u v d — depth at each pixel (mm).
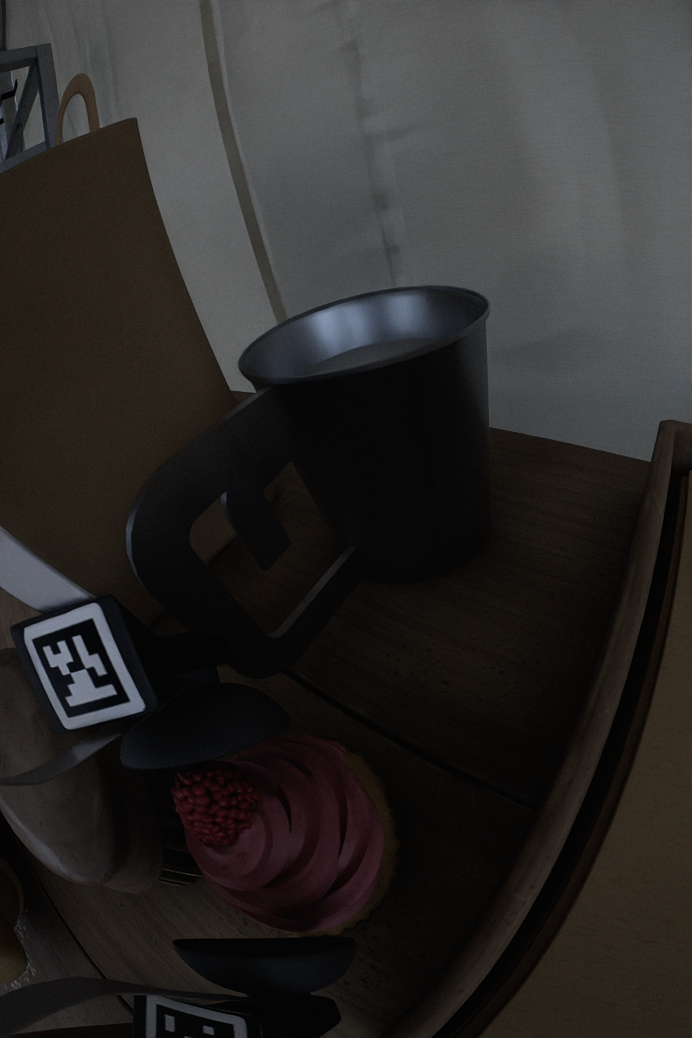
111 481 154
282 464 127
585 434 340
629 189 186
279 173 299
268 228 355
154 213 123
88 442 139
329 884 70
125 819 78
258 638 136
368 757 133
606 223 211
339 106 226
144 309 142
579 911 65
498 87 171
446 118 209
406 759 131
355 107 224
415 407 122
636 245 211
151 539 92
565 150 187
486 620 169
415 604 180
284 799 76
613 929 59
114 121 257
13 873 60
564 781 79
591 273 242
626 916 61
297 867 66
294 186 305
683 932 52
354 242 331
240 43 171
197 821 59
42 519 126
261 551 129
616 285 238
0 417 98
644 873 69
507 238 261
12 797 60
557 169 200
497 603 174
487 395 153
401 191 274
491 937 55
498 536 201
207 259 412
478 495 172
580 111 160
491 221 258
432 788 123
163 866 83
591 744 84
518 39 131
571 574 178
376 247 326
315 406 118
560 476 226
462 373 126
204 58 186
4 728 78
